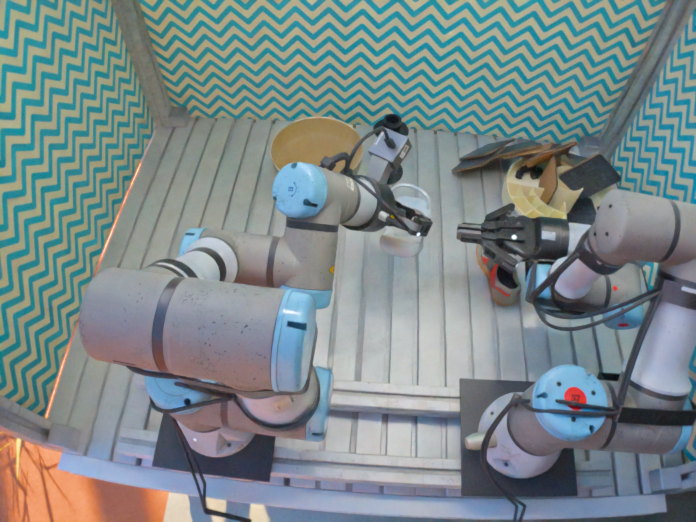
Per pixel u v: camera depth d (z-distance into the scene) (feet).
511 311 2.820
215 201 3.218
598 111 3.308
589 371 2.619
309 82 3.338
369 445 2.391
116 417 2.415
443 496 2.294
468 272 2.964
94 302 1.057
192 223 3.115
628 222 1.513
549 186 3.010
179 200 3.218
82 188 2.675
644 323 1.656
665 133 2.773
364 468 2.227
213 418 1.750
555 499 2.251
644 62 2.797
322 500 2.248
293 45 3.077
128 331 1.045
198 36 3.036
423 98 3.388
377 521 4.569
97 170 2.824
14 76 1.935
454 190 3.317
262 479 2.146
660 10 2.543
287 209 1.691
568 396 1.708
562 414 1.672
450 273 2.953
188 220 3.128
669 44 2.611
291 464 2.210
